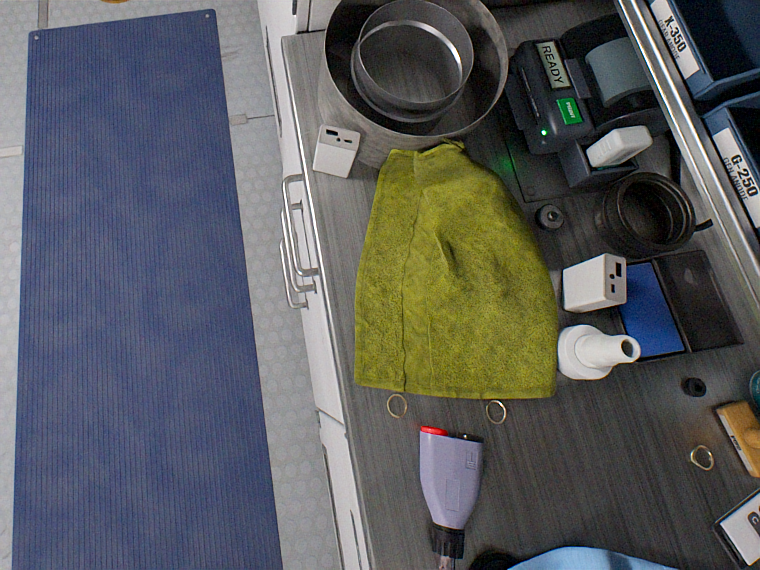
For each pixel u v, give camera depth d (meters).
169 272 1.591
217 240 1.629
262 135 1.761
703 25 0.572
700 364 0.712
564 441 0.676
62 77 1.828
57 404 1.456
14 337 1.521
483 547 0.634
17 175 1.699
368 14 0.860
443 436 0.648
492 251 0.733
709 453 0.671
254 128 1.770
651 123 0.760
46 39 1.882
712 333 0.723
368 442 0.673
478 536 0.638
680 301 0.738
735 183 0.498
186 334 1.527
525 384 0.685
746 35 0.568
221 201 1.673
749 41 0.565
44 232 1.629
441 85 0.861
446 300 0.711
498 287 0.711
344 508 0.984
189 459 1.413
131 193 1.680
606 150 0.721
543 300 0.711
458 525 0.617
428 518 0.644
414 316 0.724
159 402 1.462
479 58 0.821
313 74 0.865
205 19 1.920
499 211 0.732
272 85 1.596
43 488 1.385
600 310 0.735
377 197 0.786
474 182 0.730
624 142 0.699
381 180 0.791
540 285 0.718
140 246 1.619
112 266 1.594
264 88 1.825
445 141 0.699
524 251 0.729
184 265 1.600
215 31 1.903
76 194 1.675
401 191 0.787
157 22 1.914
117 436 1.430
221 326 1.537
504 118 0.838
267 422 1.450
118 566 1.326
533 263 0.727
